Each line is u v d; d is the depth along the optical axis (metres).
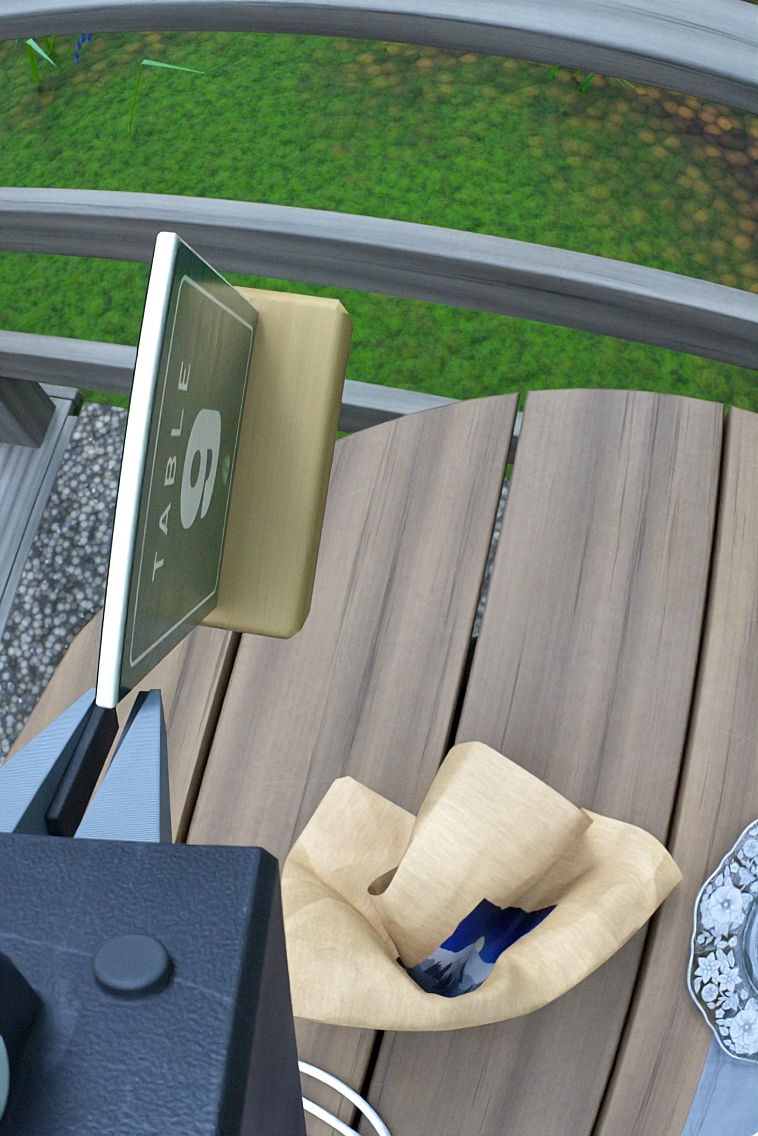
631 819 0.503
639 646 0.533
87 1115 0.055
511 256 0.906
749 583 0.538
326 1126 0.462
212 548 0.204
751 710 0.515
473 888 0.442
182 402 0.151
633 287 0.885
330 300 0.214
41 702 0.551
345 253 0.947
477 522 0.564
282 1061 0.082
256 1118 0.064
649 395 0.581
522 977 0.415
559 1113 0.454
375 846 0.508
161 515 0.150
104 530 1.585
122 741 0.138
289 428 0.216
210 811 0.523
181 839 0.526
